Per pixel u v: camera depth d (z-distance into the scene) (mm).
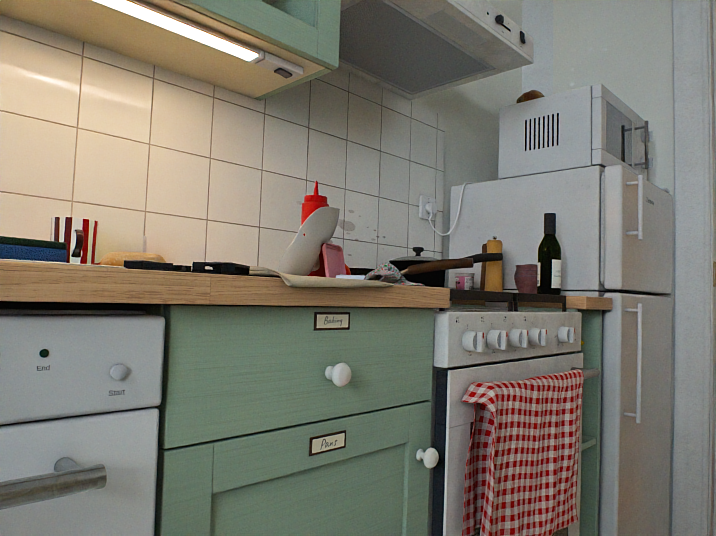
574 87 2224
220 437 633
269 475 683
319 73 1185
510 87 2326
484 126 2165
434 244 1895
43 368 490
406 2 1203
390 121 1732
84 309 579
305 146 1473
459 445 939
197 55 1111
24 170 982
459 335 953
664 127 1967
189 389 605
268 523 690
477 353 995
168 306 596
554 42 2299
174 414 592
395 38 1378
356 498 806
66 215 1034
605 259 1527
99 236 1079
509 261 1745
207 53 1100
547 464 1047
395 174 1746
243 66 1159
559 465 1087
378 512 841
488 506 861
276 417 692
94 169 1073
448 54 1458
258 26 1005
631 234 1520
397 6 1225
